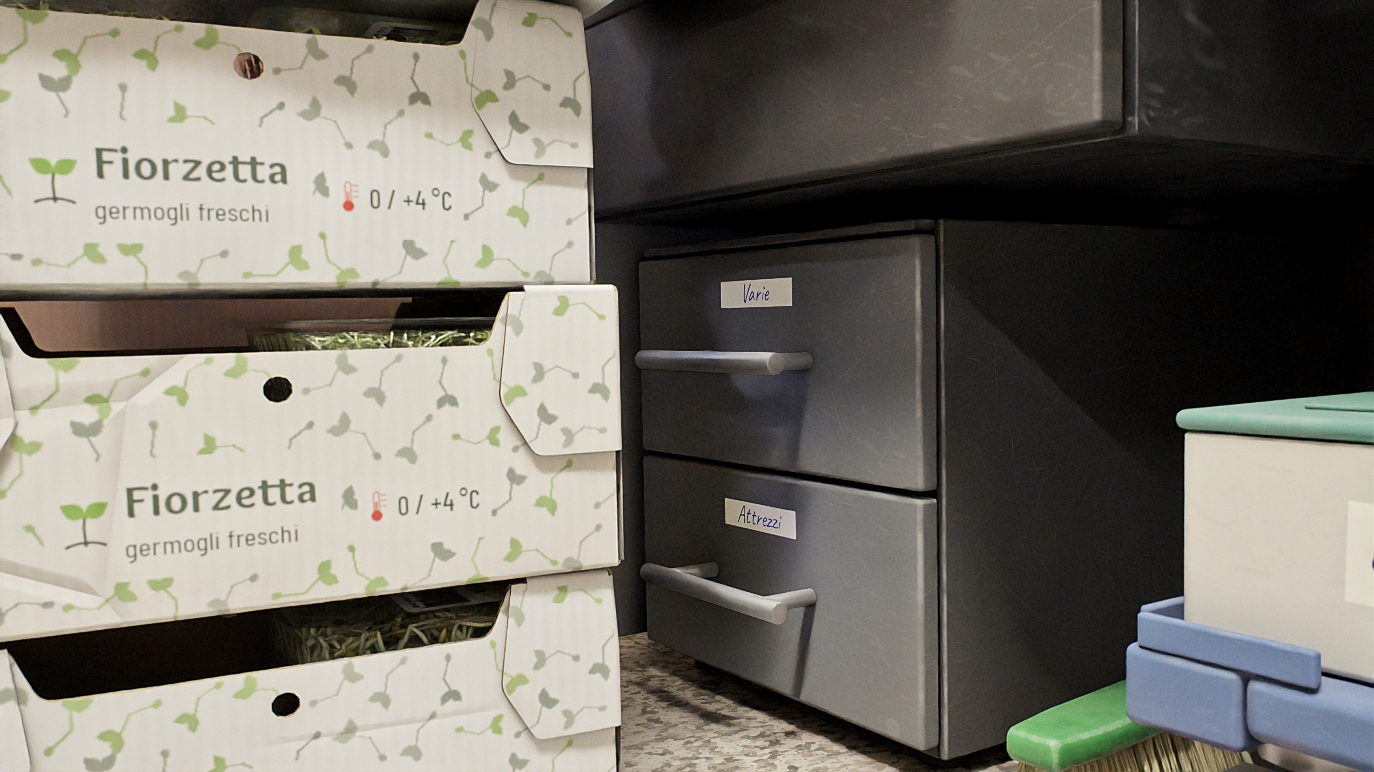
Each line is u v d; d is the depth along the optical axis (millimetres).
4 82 441
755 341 708
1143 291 691
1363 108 529
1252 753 432
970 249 611
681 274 771
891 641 622
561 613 542
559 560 537
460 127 520
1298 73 499
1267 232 758
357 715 503
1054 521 655
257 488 476
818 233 658
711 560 759
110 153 457
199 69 469
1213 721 397
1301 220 904
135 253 463
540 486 532
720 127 629
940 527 610
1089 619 675
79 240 454
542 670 539
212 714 476
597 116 737
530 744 540
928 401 600
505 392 520
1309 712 369
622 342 856
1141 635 419
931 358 600
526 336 523
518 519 528
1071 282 655
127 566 456
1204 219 873
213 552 470
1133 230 683
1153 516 704
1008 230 626
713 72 632
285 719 489
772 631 708
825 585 665
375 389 496
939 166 527
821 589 668
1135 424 691
